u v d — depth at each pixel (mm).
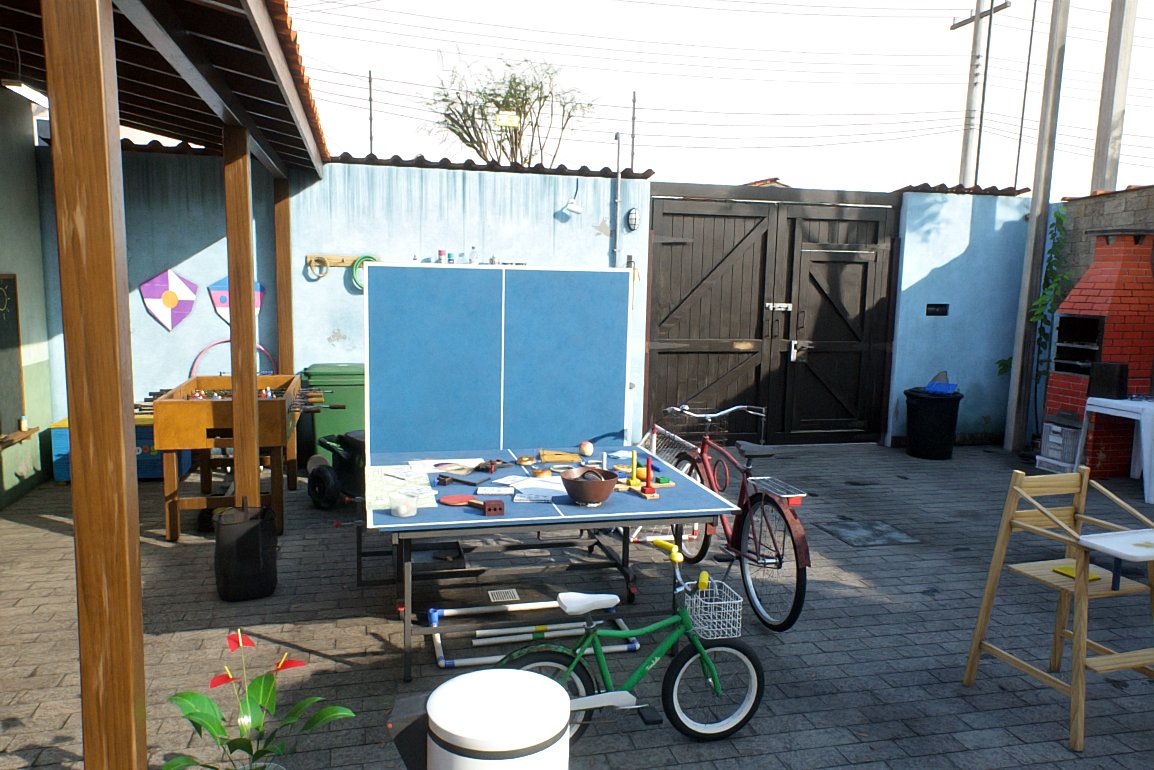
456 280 4775
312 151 5777
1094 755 3229
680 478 4141
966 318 9056
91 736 2201
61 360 7035
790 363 8741
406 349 4764
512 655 3002
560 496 3755
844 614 4490
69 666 3752
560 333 4964
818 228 8670
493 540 5591
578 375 5027
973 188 8808
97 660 2181
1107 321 7648
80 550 2137
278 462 5533
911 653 4045
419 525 3288
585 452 4571
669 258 8330
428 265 4726
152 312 7130
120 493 2142
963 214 8884
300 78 4210
